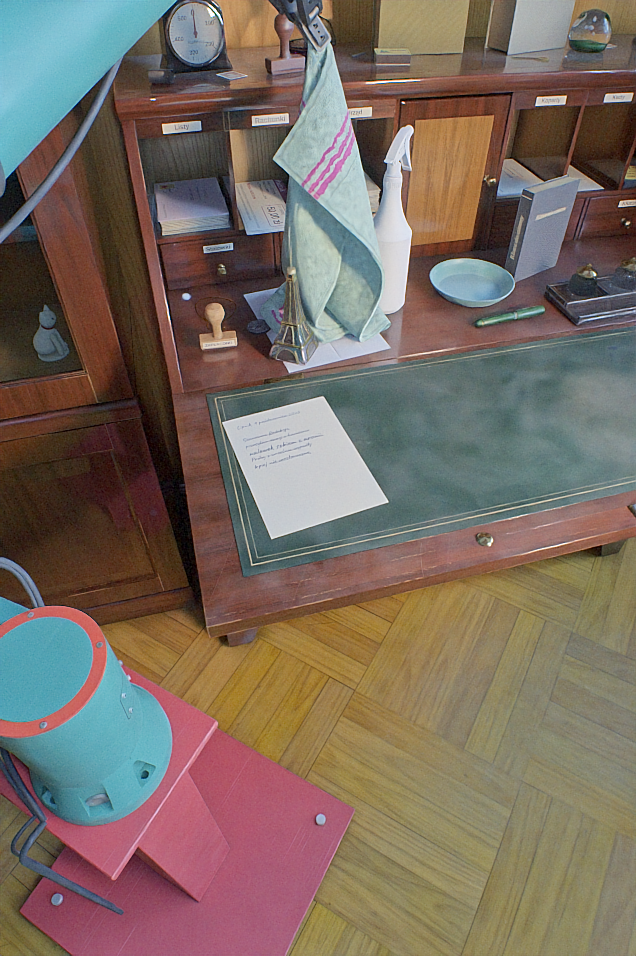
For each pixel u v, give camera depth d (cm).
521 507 71.7
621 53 99.4
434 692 133.2
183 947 100.1
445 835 113.6
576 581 153.2
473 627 144.3
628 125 107.2
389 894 106.9
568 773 121.2
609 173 114.6
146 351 137.9
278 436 79.6
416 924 103.7
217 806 115.8
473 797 118.2
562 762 122.7
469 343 94.4
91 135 103.8
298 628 144.0
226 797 117.0
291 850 110.7
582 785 119.6
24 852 57.6
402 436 79.9
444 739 126.1
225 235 100.3
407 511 71.2
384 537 68.6
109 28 32.9
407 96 88.2
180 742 65.6
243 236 101.2
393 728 127.7
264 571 65.4
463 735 126.7
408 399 85.0
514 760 123.1
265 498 72.3
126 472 111.4
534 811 116.4
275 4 64.0
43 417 97.4
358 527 69.5
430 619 145.8
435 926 103.5
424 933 102.7
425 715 129.7
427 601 149.2
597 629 143.8
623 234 121.7
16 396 93.8
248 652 139.7
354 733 127.0
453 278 107.5
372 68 88.8
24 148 30.8
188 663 137.7
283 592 63.7
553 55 96.9
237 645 140.6
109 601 138.4
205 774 119.9
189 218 98.0
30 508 111.6
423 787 119.6
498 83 88.7
